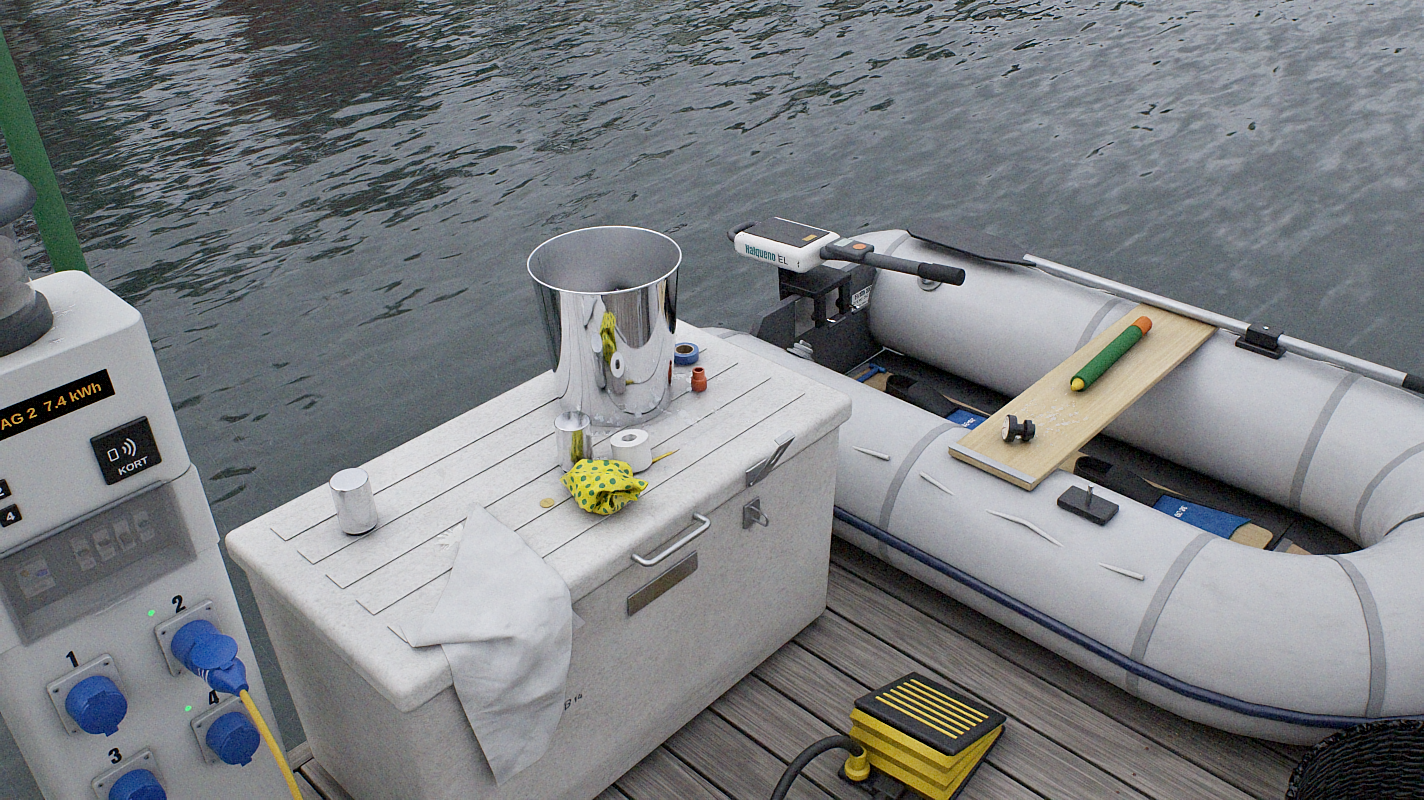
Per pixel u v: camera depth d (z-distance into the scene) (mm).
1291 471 2567
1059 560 2186
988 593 2274
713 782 2137
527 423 2129
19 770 2779
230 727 1665
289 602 1768
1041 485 2289
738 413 2129
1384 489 2376
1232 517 2679
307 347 4465
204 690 1657
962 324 3058
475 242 5223
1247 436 2613
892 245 3245
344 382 4238
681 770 2155
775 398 2168
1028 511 2253
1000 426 2430
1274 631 1984
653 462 2010
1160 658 2069
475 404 4083
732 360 2289
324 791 2142
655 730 2131
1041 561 2203
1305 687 1964
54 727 1508
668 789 2120
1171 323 2770
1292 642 1972
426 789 1743
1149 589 2088
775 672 2354
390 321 4620
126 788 1581
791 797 2097
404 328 4568
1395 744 1886
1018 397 2520
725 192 5613
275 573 1801
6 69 2453
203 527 1562
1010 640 2408
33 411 1344
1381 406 2485
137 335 1405
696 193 5614
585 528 1862
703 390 2194
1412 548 2075
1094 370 2537
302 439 3933
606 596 1863
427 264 5048
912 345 3209
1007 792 2090
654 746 2150
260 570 1818
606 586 1852
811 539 2286
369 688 1706
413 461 2034
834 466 2243
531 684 1739
